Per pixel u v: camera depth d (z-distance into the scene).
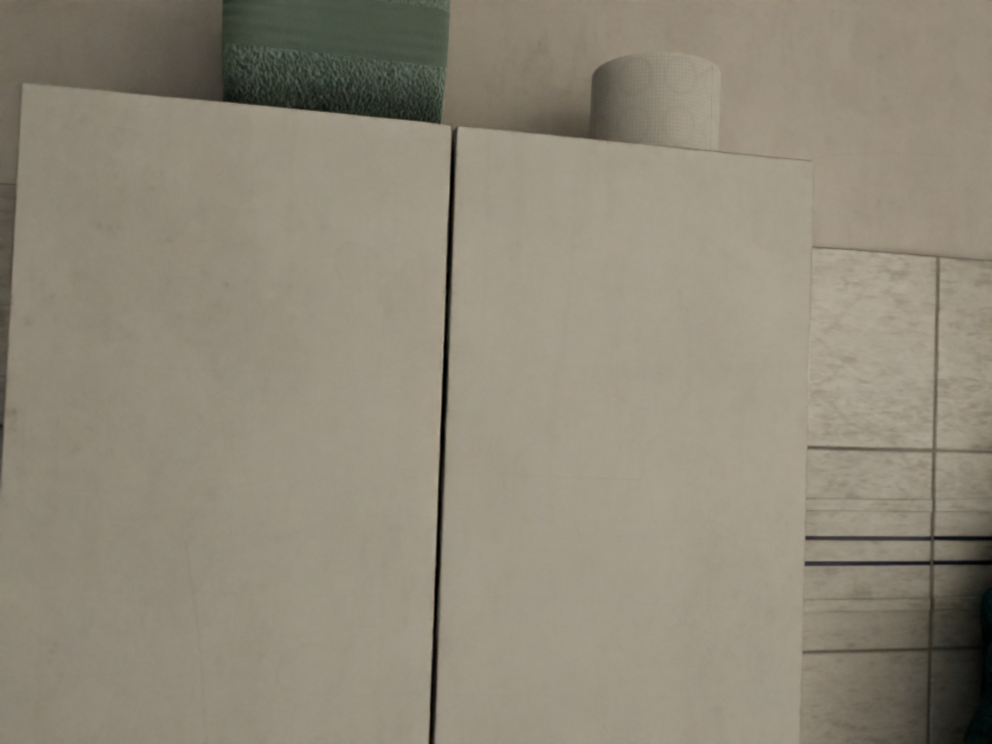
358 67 0.591
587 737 0.588
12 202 0.714
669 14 0.842
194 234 0.544
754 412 0.618
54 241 0.528
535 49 0.814
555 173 0.593
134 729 0.530
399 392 0.568
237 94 0.588
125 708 0.529
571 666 0.587
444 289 0.576
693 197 0.613
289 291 0.555
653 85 0.687
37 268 0.525
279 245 0.554
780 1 0.867
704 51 0.849
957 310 0.891
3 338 0.710
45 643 0.521
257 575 0.547
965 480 0.889
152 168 0.540
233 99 0.591
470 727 0.572
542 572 0.584
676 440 0.606
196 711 0.538
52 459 0.525
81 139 0.532
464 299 0.578
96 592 0.528
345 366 0.561
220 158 0.548
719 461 0.612
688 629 0.604
